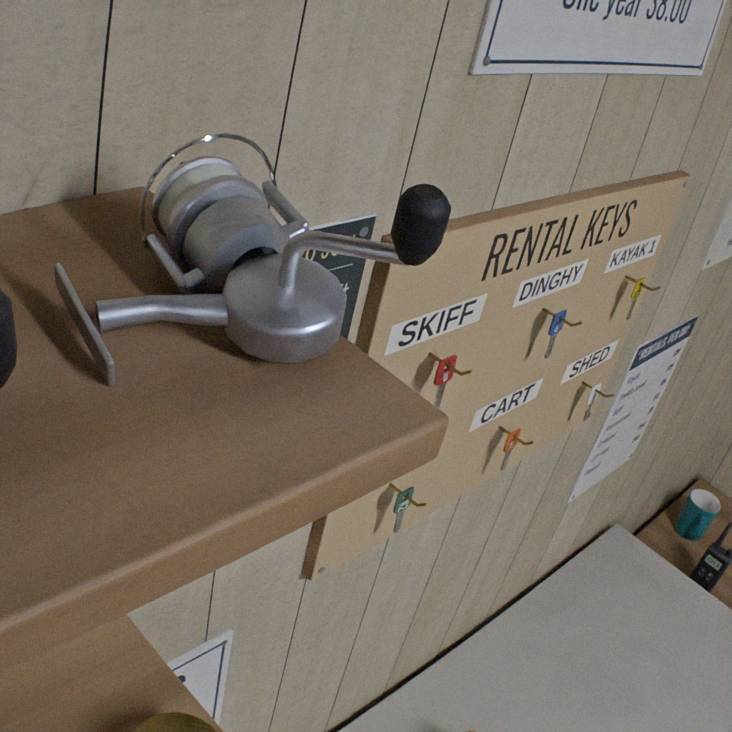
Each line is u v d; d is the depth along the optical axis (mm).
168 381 301
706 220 1082
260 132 470
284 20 435
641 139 812
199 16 396
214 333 332
